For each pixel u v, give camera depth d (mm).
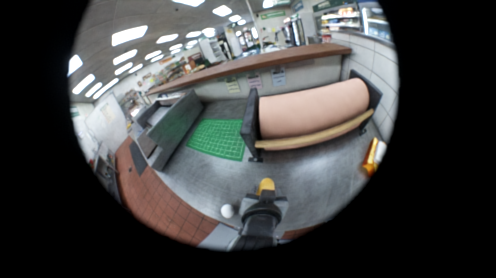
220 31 9068
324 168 113
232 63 604
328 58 359
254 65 439
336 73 370
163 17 1840
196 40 8486
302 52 365
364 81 99
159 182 589
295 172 166
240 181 207
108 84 2009
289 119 217
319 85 458
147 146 322
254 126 246
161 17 1770
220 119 555
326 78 418
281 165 215
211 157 331
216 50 5316
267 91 601
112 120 1345
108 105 1309
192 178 234
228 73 500
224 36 10150
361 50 123
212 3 2489
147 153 271
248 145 232
